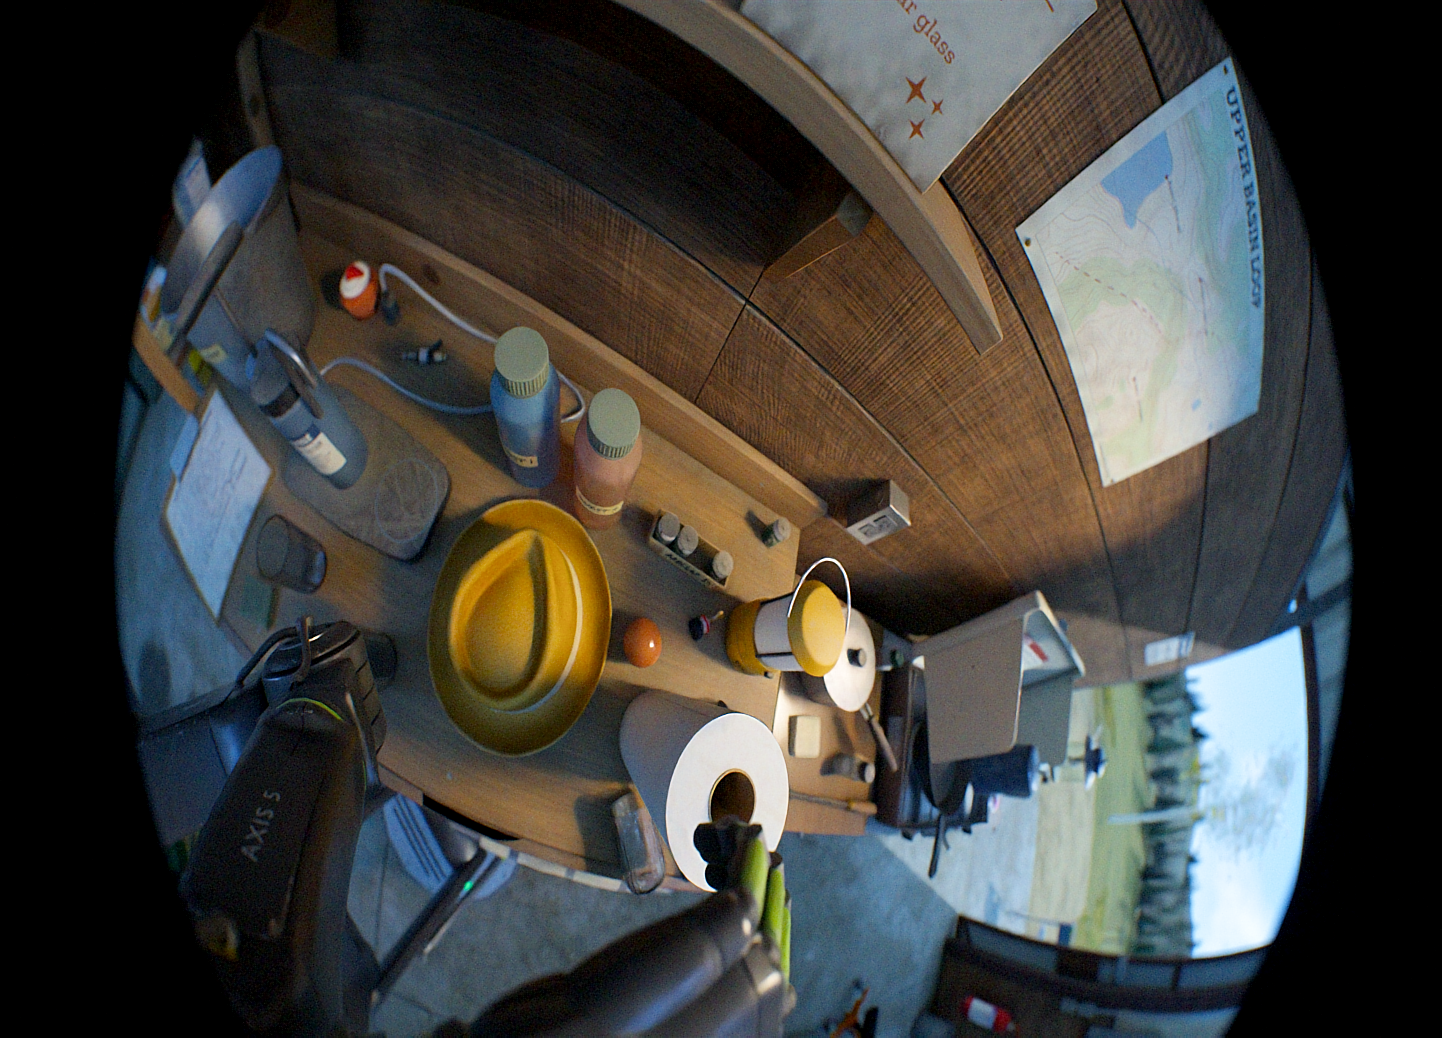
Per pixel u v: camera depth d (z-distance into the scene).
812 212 0.207
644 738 0.323
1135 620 0.578
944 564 0.692
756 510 0.664
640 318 0.434
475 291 0.409
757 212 0.296
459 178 0.290
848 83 0.110
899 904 1.679
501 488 0.442
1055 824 3.455
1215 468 0.216
